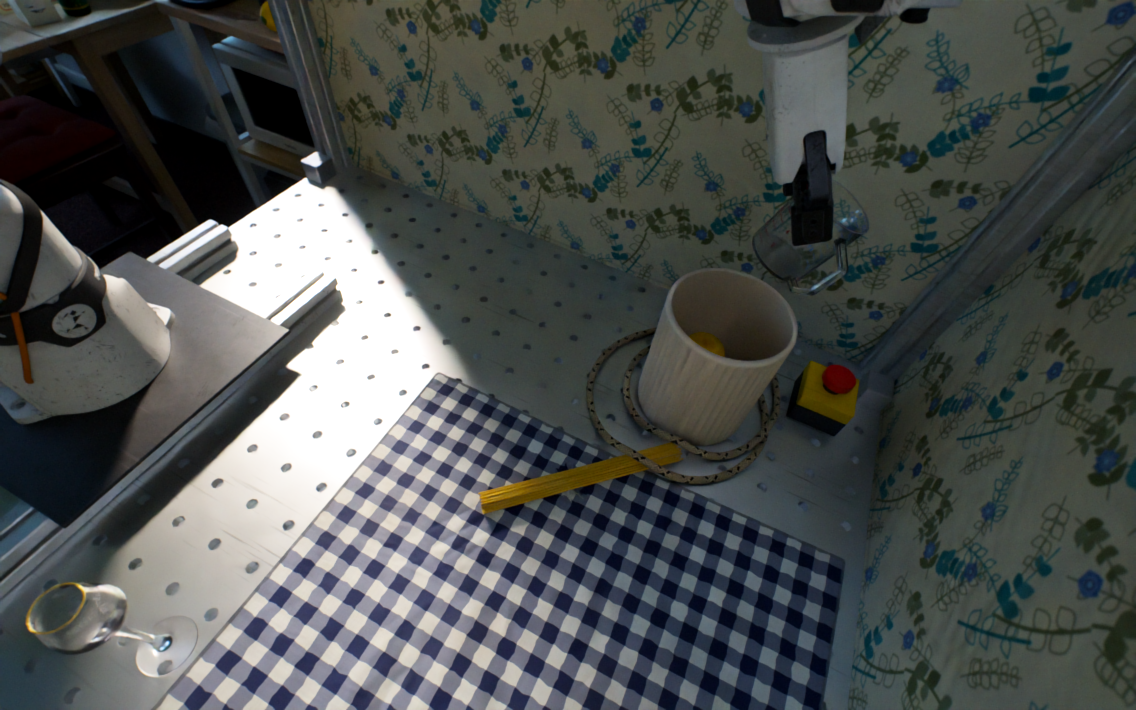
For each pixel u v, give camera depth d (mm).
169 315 661
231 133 1436
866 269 681
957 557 446
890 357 712
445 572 552
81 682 467
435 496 602
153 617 503
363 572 545
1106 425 355
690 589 564
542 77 696
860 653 527
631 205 774
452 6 683
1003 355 506
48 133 1468
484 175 862
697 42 584
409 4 708
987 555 412
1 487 566
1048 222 521
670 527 605
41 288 489
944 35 488
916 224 615
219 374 625
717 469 658
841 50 328
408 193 952
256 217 874
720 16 557
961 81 506
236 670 482
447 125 823
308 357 708
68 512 512
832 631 550
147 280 707
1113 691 278
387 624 517
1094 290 422
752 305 645
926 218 606
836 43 326
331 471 611
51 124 1471
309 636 505
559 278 849
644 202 761
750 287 631
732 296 653
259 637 500
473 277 832
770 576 580
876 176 598
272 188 1582
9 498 559
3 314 471
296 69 832
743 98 603
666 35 593
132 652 484
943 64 503
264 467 606
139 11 1427
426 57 754
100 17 1365
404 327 756
